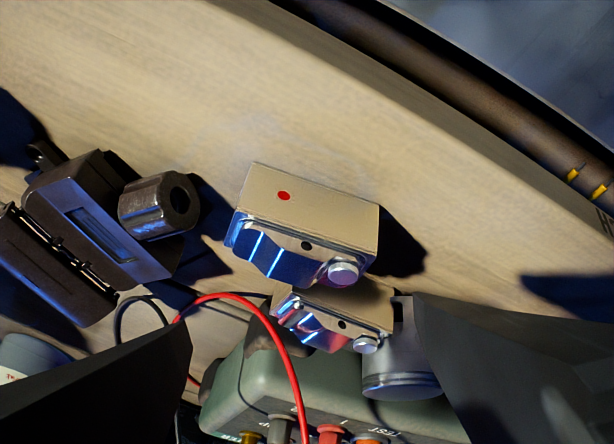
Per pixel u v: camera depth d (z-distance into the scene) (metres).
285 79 0.159
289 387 0.225
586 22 0.096
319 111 0.167
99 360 0.093
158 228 0.182
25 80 0.170
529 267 0.214
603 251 0.200
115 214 0.189
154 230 0.183
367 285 0.228
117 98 0.173
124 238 0.196
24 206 0.184
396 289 0.239
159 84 0.166
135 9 0.145
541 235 0.197
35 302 0.313
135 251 0.202
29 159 0.204
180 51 0.155
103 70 0.164
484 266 0.217
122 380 0.093
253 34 0.148
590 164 0.598
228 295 0.247
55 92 0.174
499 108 0.561
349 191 0.194
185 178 0.193
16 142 0.197
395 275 0.230
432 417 0.246
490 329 0.081
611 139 0.118
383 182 0.188
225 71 0.160
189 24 0.148
